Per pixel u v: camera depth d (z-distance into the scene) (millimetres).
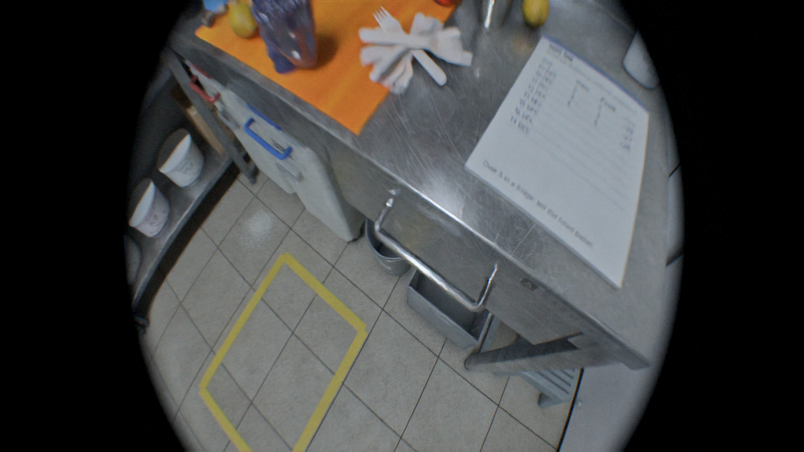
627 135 319
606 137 317
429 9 423
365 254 1225
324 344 1082
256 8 280
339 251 1232
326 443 947
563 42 401
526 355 482
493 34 402
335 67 369
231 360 1052
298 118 360
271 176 1204
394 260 949
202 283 1175
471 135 325
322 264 1210
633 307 244
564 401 800
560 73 360
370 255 1223
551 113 330
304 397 1007
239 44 403
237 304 1141
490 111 339
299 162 732
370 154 315
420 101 346
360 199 449
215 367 1038
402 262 1003
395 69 357
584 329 263
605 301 247
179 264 1210
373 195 400
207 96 748
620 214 276
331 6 432
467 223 281
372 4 431
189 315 1118
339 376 1037
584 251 260
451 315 1108
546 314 312
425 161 311
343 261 1214
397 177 305
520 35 403
